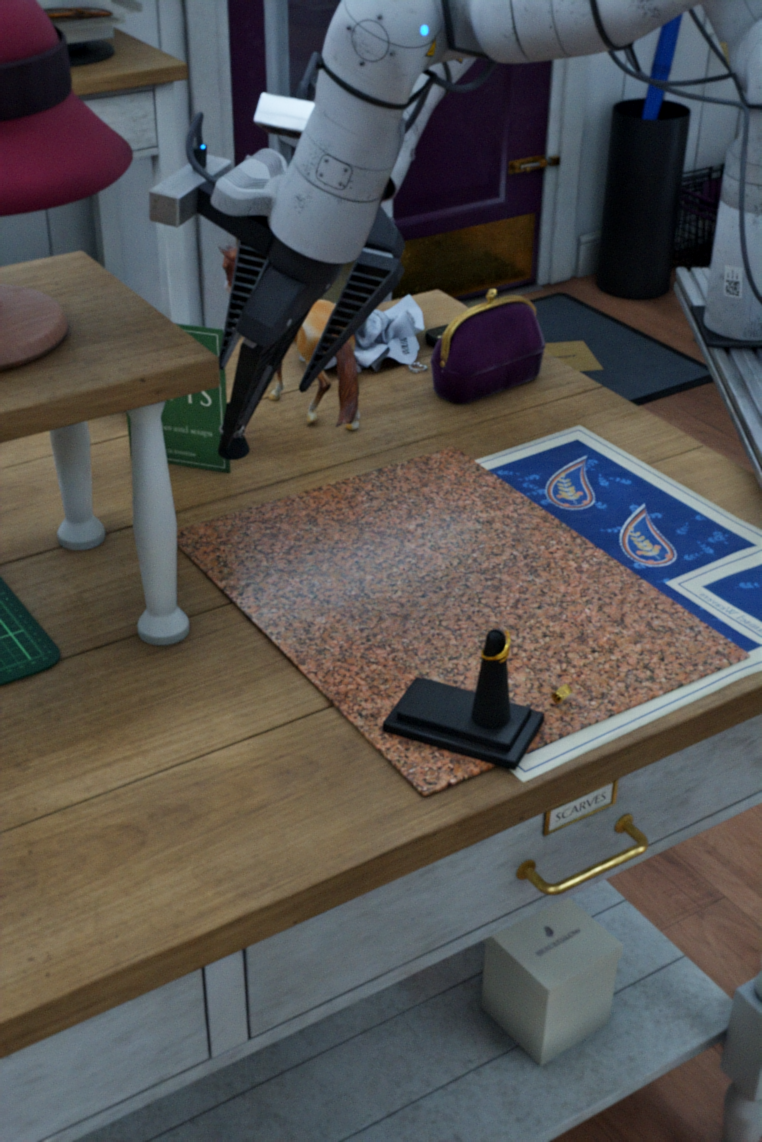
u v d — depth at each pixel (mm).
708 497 1412
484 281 3784
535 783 1067
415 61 976
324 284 1119
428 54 981
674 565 1310
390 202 2452
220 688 1156
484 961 1603
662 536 1351
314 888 983
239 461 1462
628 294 3804
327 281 1119
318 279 1112
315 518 1366
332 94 1014
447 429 1523
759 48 1468
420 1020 1627
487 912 1165
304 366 1646
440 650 1195
